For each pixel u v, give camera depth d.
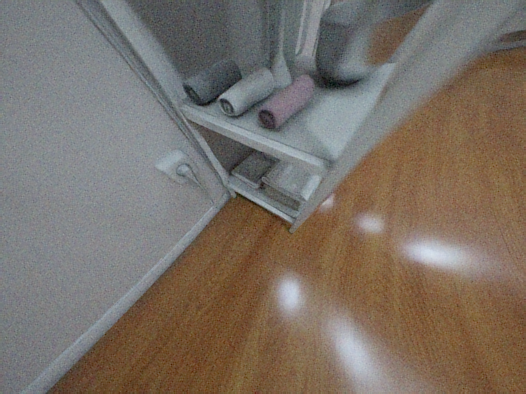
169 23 0.258
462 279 0.518
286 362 0.407
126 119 0.254
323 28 0.263
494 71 1.253
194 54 0.298
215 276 0.508
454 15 0.076
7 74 0.190
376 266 0.524
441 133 0.931
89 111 0.226
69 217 0.264
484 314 0.479
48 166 0.226
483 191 0.699
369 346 0.425
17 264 0.260
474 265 0.541
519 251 0.572
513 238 0.594
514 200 0.675
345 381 0.397
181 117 0.296
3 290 0.268
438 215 0.635
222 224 0.618
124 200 0.306
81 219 0.275
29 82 0.197
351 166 0.154
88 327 0.412
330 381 0.396
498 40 1.397
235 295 0.477
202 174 0.456
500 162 0.786
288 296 0.474
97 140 0.241
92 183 0.260
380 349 0.425
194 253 0.553
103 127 0.240
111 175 0.271
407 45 0.335
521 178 0.733
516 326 0.474
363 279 0.501
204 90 0.254
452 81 1.252
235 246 0.564
